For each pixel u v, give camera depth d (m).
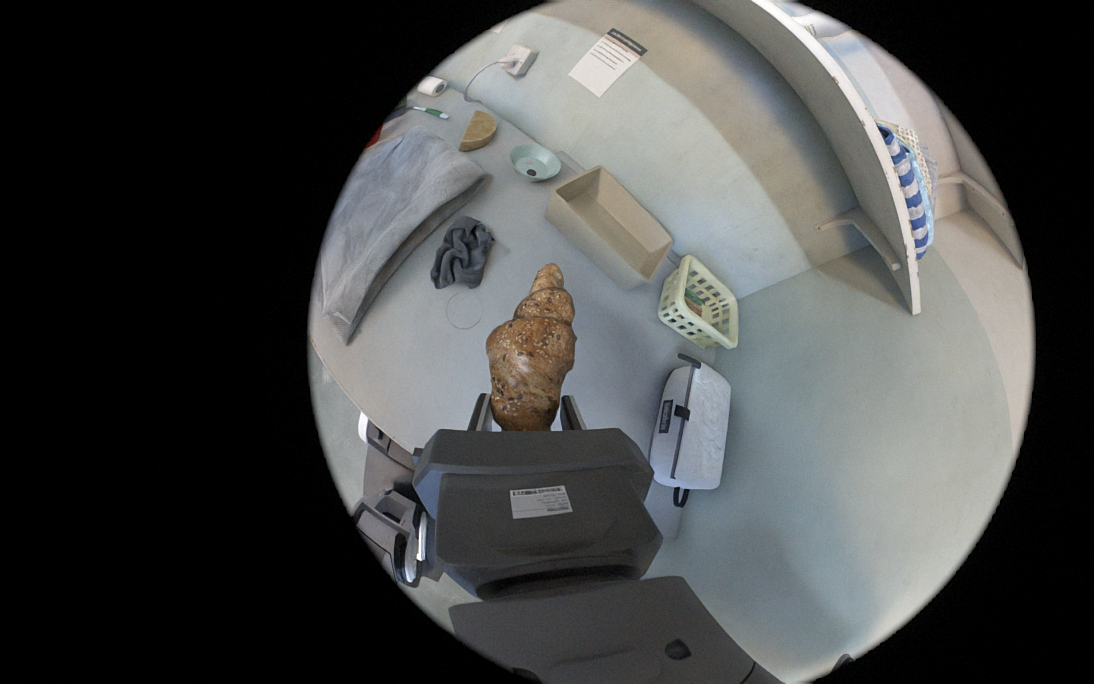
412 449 0.162
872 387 0.308
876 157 0.155
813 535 0.246
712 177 0.444
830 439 0.319
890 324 0.329
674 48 0.220
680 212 0.532
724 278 0.662
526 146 0.340
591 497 0.078
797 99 0.256
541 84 0.284
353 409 0.371
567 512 0.069
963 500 0.100
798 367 0.440
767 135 0.338
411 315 0.196
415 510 0.355
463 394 0.233
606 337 0.414
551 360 0.143
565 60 0.238
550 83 0.285
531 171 0.361
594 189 0.453
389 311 0.170
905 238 0.207
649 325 0.495
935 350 0.241
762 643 0.154
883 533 0.175
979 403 0.142
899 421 0.247
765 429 0.418
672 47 0.218
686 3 0.113
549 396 0.143
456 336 0.241
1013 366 0.091
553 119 0.367
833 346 0.404
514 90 0.284
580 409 0.346
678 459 0.345
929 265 0.293
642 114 0.353
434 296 0.224
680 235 0.585
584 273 0.413
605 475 0.091
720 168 0.423
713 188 0.464
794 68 0.156
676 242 0.605
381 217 0.140
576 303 0.388
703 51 0.219
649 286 0.525
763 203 0.461
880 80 0.130
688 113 0.339
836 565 0.192
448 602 0.308
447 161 0.200
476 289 0.272
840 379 0.361
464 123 0.247
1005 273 0.117
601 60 0.247
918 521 0.145
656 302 0.527
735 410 0.494
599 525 0.068
